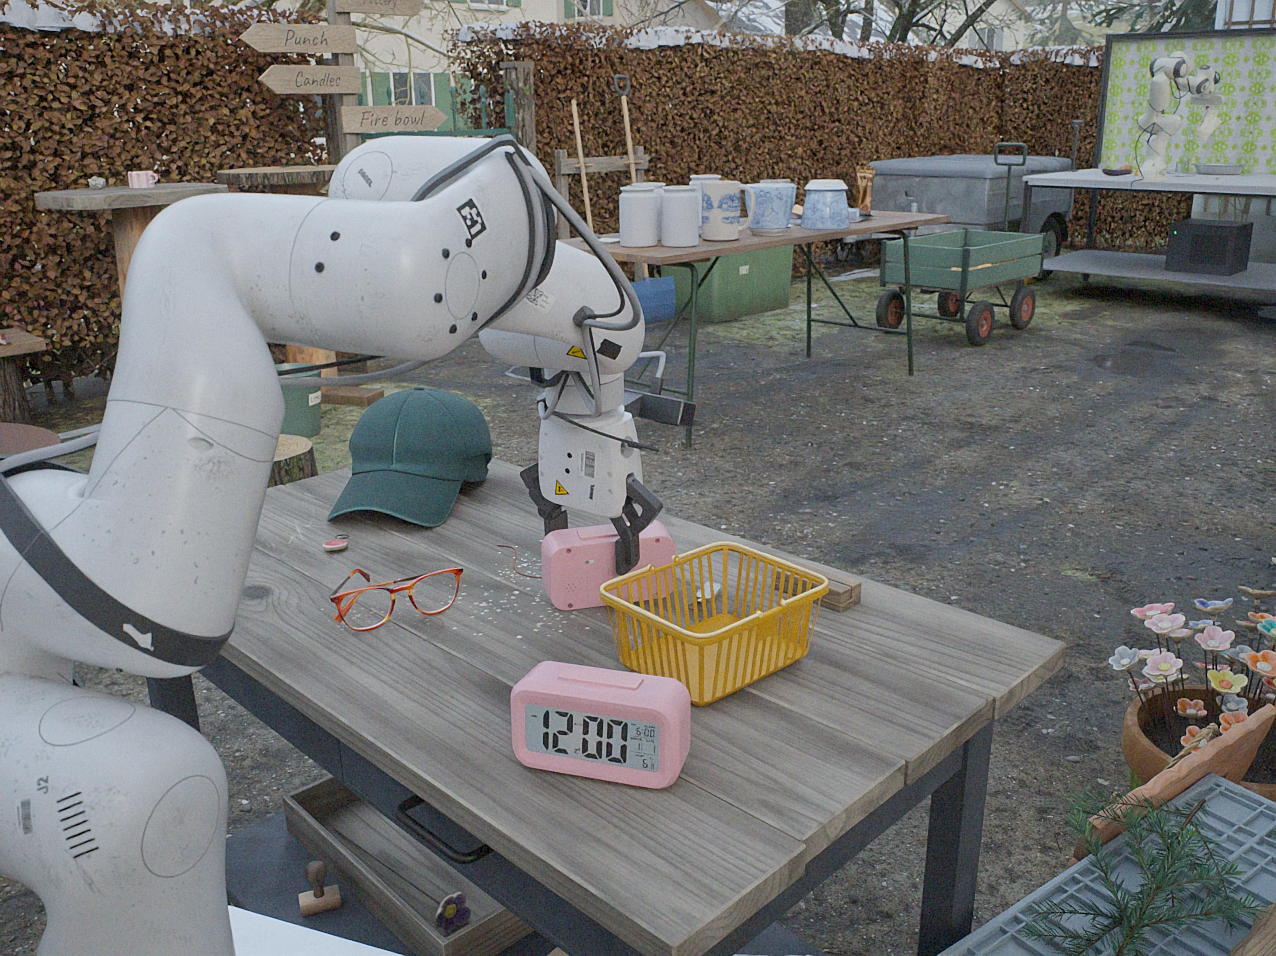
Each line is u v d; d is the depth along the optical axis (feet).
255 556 4.162
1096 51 30.417
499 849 2.580
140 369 1.709
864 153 28.467
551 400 3.391
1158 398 15.913
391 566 4.050
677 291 22.545
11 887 6.074
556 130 21.186
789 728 2.944
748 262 22.308
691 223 13.310
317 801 5.071
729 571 3.956
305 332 1.942
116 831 1.580
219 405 1.721
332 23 16.531
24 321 16.327
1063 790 6.815
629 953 2.469
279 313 1.923
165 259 1.779
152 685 4.482
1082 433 14.265
